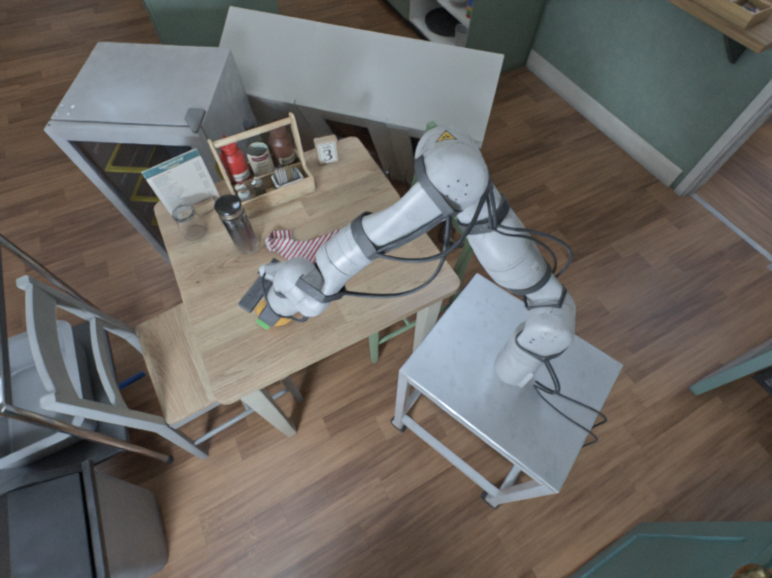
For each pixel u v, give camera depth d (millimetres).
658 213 2277
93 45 2993
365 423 1671
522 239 652
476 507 1525
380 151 1958
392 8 3316
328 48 1661
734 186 2392
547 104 2752
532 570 1431
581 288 2019
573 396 1035
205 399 1267
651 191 2361
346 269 640
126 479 1552
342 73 1647
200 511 1502
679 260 2117
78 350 1436
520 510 1523
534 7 2613
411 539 1470
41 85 2745
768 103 1829
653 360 1834
